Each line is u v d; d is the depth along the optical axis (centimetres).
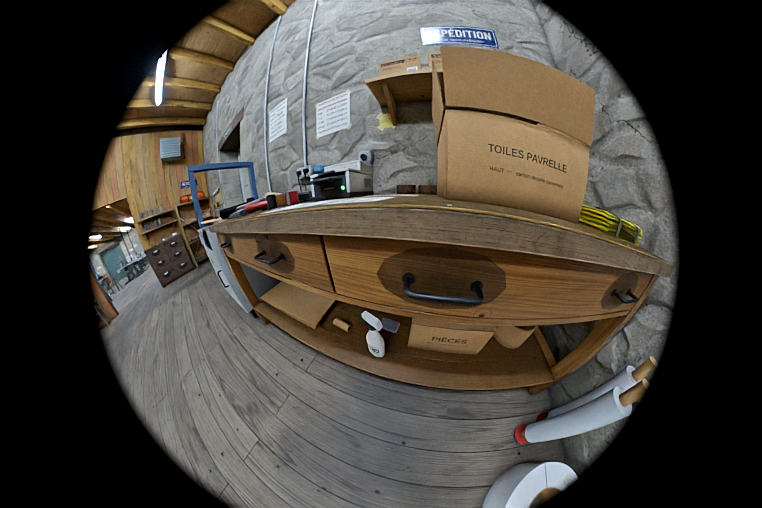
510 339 45.7
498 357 44.5
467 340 46.4
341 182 47.0
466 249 16.8
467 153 21.3
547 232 9.4
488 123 16.8
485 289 18.2
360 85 54.0
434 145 63.1
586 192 25.4
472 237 12.9
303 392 48.1
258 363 56.0
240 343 64.3
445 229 13.5
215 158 127.9
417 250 19.1
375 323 44.4
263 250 32.8
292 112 71.0
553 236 9.2
